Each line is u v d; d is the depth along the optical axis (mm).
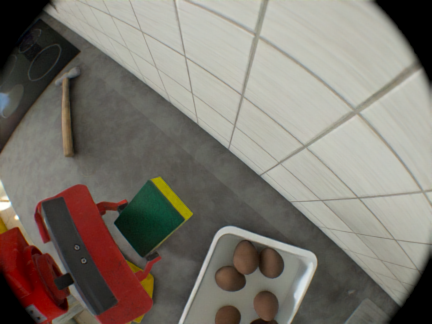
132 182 474
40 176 479
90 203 241
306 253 393
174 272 437
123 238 451
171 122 500
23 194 470
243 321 412
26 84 535
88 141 495
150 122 501
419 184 115
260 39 139
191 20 171
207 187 471
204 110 378
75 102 518
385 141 122
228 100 274
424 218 130
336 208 288
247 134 326
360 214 238
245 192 468
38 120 512
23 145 498
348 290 418
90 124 503
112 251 225
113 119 504
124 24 273
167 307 421
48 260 181
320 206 335
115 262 220
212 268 437
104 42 444
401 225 171
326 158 209
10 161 489
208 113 376
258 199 465
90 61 544
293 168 300
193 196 468
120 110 508
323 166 227
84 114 509
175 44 235
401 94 84
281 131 239
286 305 403
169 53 269
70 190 234
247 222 456
